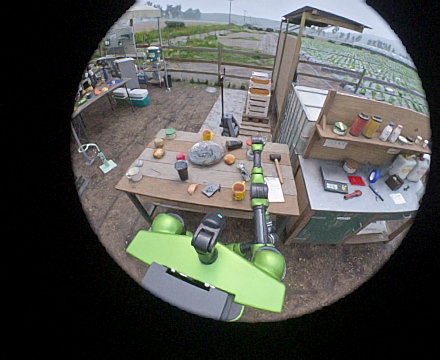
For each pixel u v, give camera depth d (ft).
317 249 5.269
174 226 1.935
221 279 1.480
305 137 4.773
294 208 3.675
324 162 4.819
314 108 5.046
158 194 3.540
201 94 14.471
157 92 13.946
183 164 3.683
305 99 5.594
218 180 4.071
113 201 5.672
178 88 15.084
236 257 1.671
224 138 5.471
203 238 1.335
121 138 8.617
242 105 13.530
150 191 3.567
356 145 4.510
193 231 5.350
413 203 3.773
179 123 10.436
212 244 1.320
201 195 3.678
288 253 5.110
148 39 39.381
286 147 5.459
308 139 4.900
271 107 12.926
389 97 19.105
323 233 4.543
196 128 10.196
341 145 4.540
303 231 4.481
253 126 10.370
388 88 23.644
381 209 3.620
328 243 5.104
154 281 1.067
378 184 4.295
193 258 1.604
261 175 3.059
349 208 3.603
